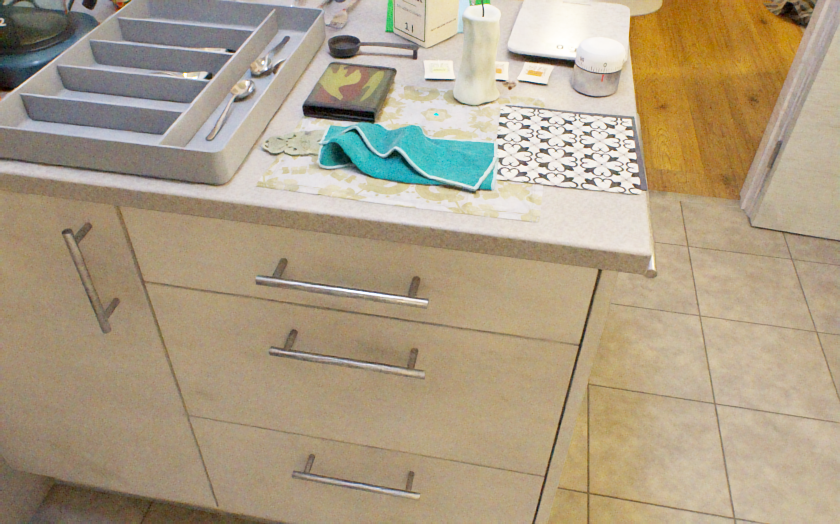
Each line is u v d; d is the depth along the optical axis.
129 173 0.766
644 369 1.738
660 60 3.063
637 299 1.926
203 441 1.130
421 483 1.090
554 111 0.885
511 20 1.106
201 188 0.752
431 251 0.770
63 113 0.831
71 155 0.763
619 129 0.853
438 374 0.908
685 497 1.475
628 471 1.520
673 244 2.108
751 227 2.176
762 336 1.828
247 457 1.137
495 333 0.840
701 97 2.812
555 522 1.428
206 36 0.989
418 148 0.780
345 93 0.874
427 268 0.788
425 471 1.066
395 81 0.944
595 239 0.696
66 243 0.809
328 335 0.897
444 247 0.724
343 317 0.869
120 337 0.985
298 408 1.018
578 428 1.603
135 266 0.880
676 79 2.928
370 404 0.979
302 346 0.922
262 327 0.911
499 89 0.931
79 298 0.943
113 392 1.083
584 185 0.763
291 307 0.875
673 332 1.834
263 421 1.058
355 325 0.875
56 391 1.113
